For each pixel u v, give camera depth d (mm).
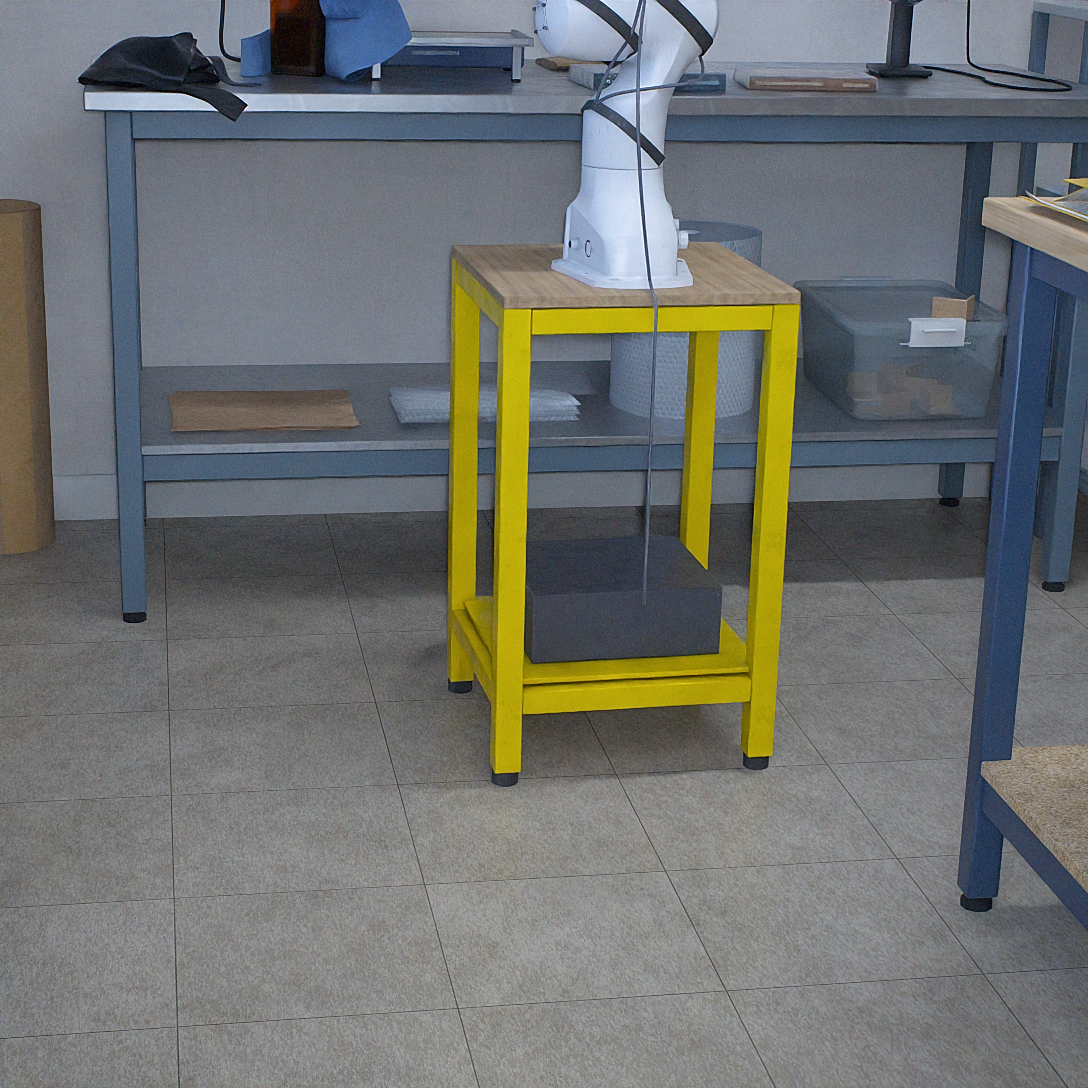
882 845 2819
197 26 3871
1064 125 3580
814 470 4320
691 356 3225
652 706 2978
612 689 2957
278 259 4021
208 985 2426
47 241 3939
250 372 3975
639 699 2971
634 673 2976
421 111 3355
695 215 4134
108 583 3742
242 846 2767
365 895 2646
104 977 2438
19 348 3784
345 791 2938
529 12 3965
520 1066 2281
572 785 2976
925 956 2535
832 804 2938
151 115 3321
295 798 2912
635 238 2845
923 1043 2347
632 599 2999
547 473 4226
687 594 3014
